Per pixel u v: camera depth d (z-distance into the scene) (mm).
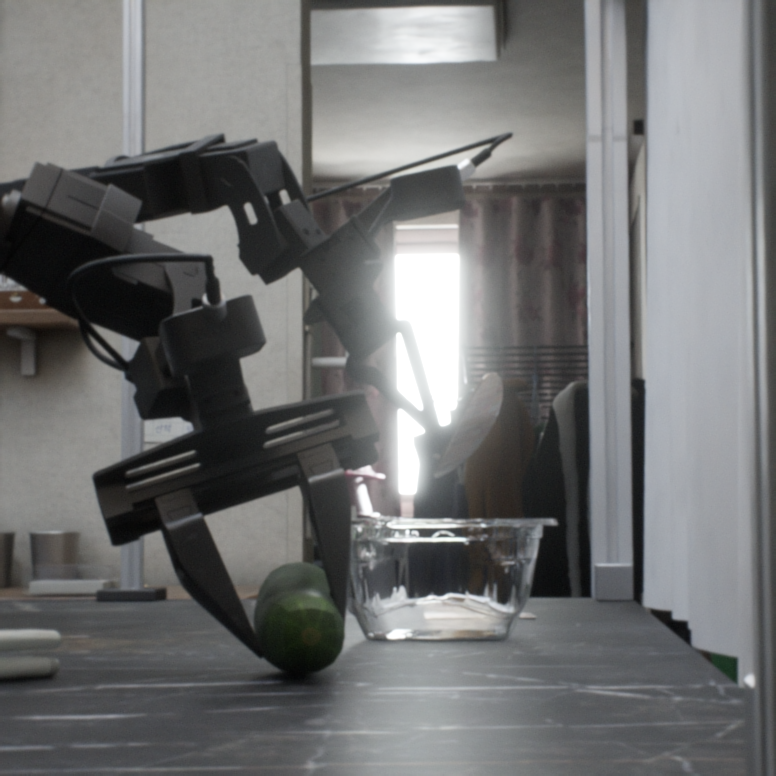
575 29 5301
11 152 2500
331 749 630
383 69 5754
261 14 2486
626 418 1826
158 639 1229
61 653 1103
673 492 1453
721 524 1071
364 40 5172
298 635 888
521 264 7540
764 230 432
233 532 2442
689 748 629
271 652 905
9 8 2514
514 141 6851
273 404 2449
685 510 1433
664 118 1601
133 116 1880
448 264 7800
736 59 1045
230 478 950
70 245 975
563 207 7609
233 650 1119
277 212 1212
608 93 1858
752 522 460
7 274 999
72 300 943
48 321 2378
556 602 1755
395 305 7607
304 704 785
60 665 1010
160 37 2495
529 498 6490
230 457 971
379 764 590
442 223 7669
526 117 6446
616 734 670
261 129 2476
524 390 6164
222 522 2444
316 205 7638
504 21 5212
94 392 2469
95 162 2490
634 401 5961
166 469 959
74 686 879
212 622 1434
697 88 1130
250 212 2469
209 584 918
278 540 2436
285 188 1248
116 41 2499
